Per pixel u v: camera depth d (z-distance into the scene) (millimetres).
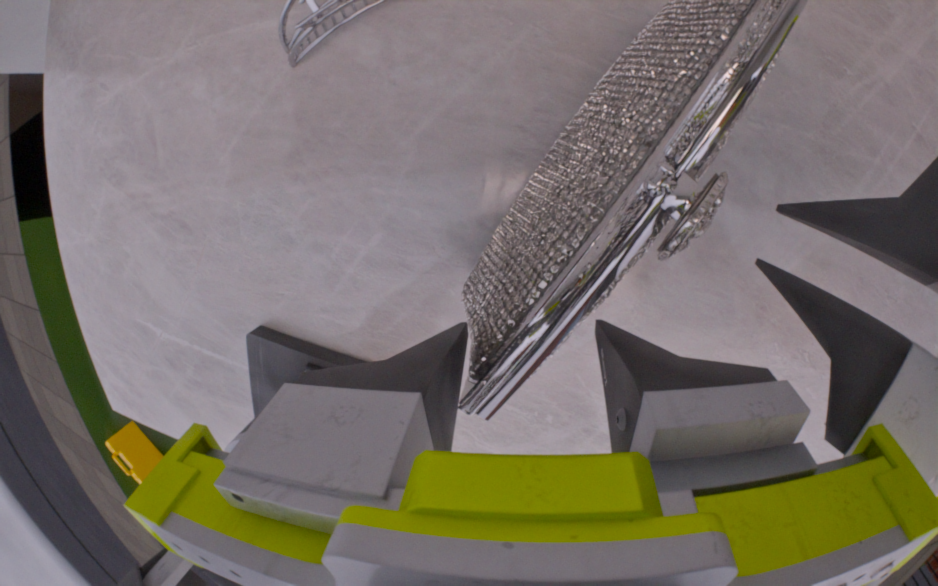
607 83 139
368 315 246
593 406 242
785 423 58
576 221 114
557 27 169
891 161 146
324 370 96
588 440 252
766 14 66
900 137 138
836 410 72
